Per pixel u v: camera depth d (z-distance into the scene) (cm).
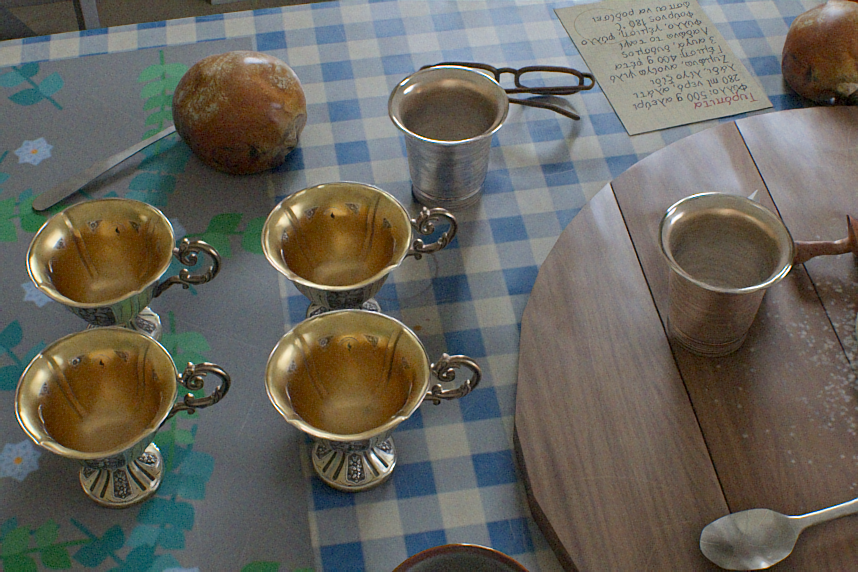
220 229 95.3
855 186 95.2
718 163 96.8
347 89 106.0
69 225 84.6
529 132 102.4
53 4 241.9
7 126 103.3
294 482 80.7
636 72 107.2
